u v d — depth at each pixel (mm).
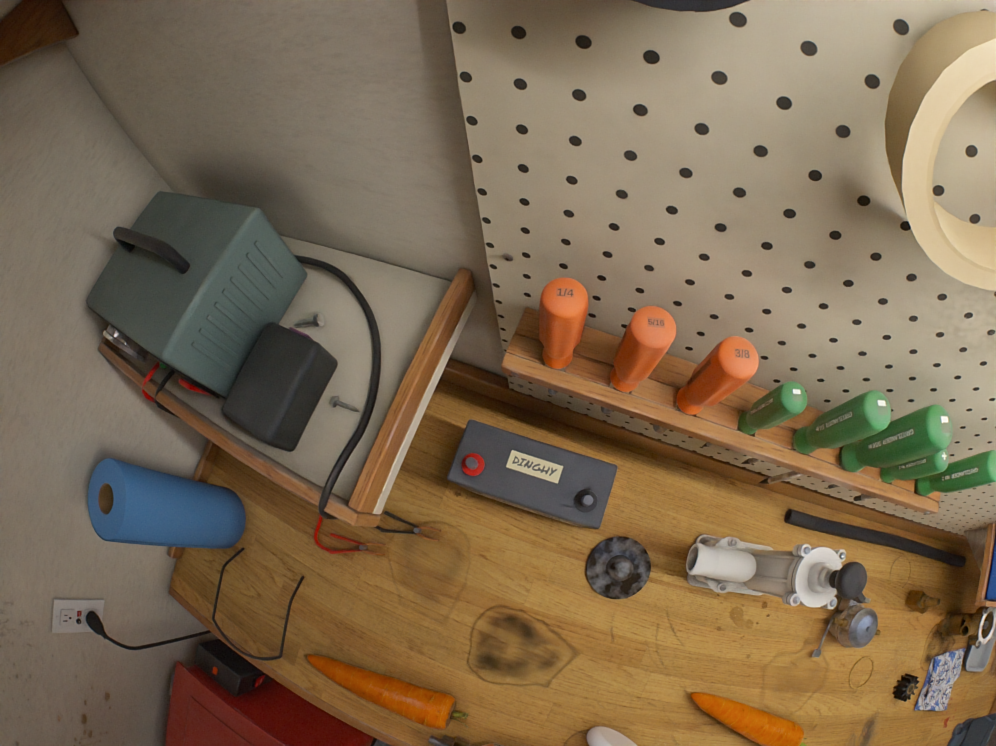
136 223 300
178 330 250
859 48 78
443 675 508
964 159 83
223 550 567
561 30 121
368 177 281
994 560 310
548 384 315
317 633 525
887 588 511
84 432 349
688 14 98
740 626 520
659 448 587
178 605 560
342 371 359
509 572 566
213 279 270
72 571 315
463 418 650
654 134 152
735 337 221
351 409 341
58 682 219
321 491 302
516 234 252
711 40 104
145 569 477
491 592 556
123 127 279
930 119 63
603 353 317
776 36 91
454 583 561
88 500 332
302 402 320
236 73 199
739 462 500
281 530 584
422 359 329
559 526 590
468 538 585
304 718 554
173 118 256
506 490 458
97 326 347
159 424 494
